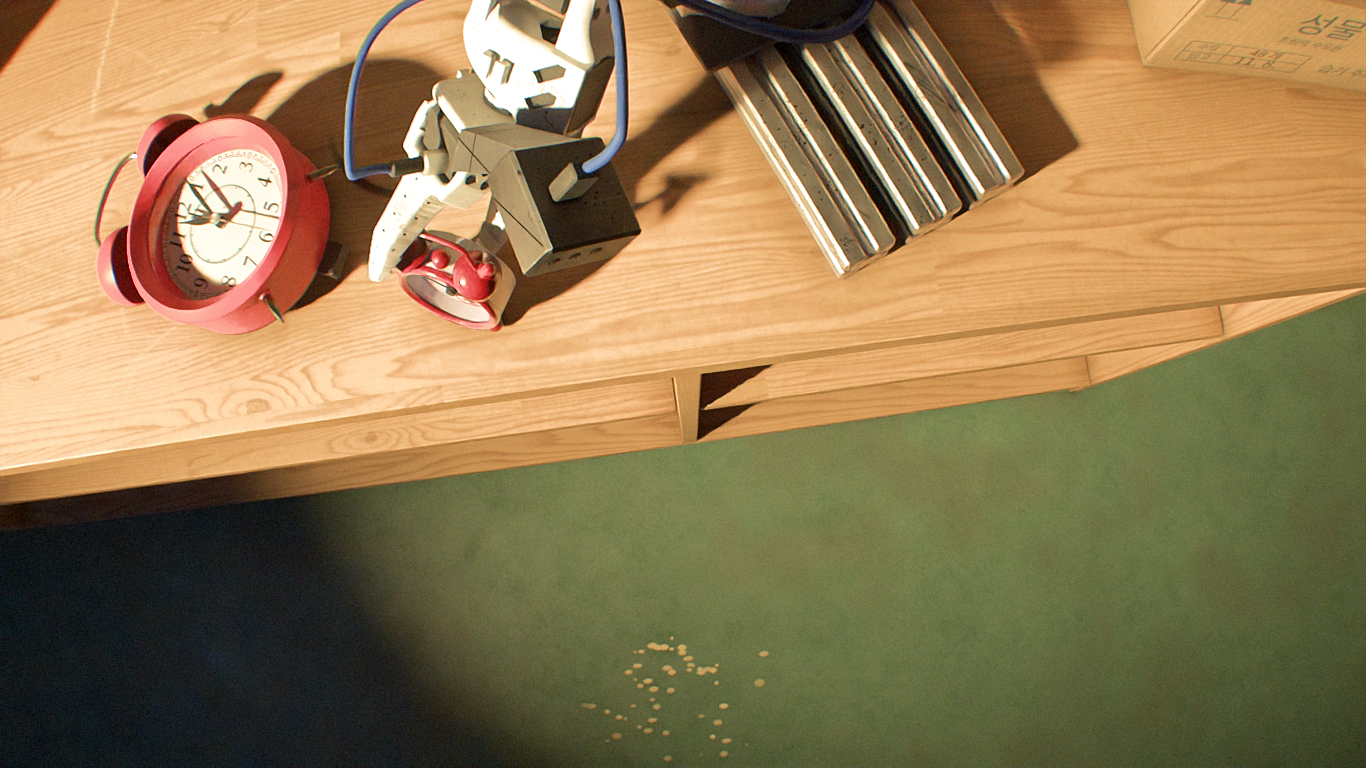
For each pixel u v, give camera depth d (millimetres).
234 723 1320
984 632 1327
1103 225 510
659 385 896
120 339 509
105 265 466
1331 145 516
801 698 1320
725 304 507
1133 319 899
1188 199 512
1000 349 897
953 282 507
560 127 383
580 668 1328
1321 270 507
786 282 508
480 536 1349
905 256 509
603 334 506
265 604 1340
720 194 513
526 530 1350
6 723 1317
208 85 526
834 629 1330
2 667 1328
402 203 412
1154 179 513
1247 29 457
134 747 1315
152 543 1351
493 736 1318
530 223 332
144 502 1269
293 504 1356
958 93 487
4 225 519
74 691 1324
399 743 1317
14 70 532
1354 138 517
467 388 503
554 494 1355
